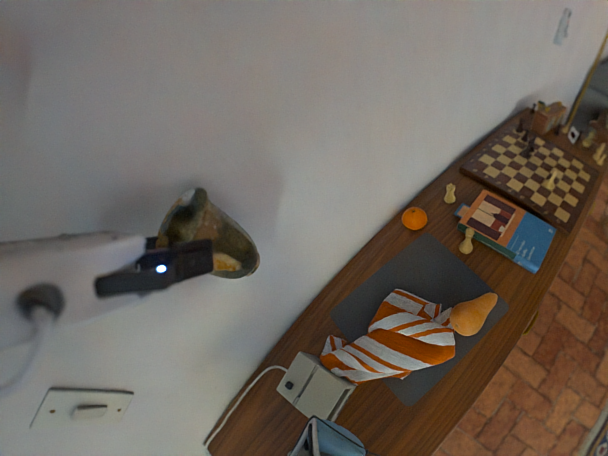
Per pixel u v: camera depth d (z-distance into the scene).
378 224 0.571
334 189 0.382
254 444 0.416
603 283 1.390
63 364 0.107
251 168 0.235
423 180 0.604
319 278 0.507
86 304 0.063
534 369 1.228
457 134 0.575
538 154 0.659
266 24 0.126
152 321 0.208
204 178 0.190
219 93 0.145
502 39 0.396
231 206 0.243
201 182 0.190
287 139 0.250
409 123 0.412
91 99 0.061
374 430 0.436
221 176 0.207
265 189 0.272
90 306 0.065
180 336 0.261
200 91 0.128
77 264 0.056
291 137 0.252
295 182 0.307
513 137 0.687
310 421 0.265
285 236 0.356
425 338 0.463
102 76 0.059
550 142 0.686
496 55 0.432
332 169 0.349
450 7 0.247
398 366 0.451
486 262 0.553
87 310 0.064
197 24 0.086
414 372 0.472
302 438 0.241
